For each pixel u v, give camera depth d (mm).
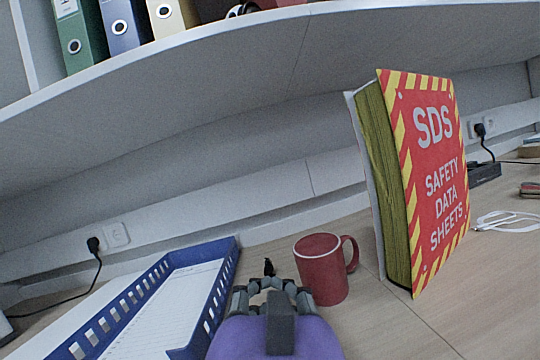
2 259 431
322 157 472
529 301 118
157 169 490
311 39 237
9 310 415
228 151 500
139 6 207
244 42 211
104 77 182
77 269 502
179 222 463
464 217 234
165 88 255
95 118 253
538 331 97
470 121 483
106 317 235
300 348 67
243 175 466
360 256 299
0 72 320
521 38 332
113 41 181
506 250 178
